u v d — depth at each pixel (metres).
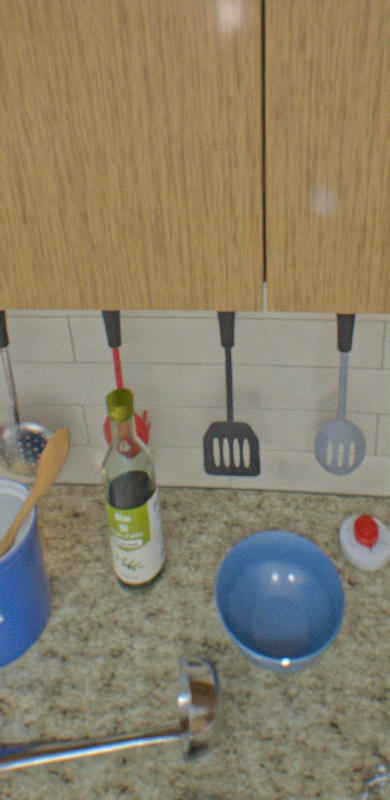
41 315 0.890
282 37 0.405
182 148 0.445
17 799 0.718
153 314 0.875
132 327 0.888
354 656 0.811
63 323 0.893
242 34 0.407
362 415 0.925
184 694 0.771
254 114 0.430
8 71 0.430
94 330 0.895
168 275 0.494
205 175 0.453
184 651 0.751
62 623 0.858
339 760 0.730
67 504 1.004
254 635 0.827
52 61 0.425
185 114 0.433
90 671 0.810
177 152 0.447
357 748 0.738
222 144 0.441
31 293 0.512
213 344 0.891
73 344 0.910
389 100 0.418
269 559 0.876
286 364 0.896
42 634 0.849
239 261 0.483
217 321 0.872
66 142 0.450
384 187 0.446
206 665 0.732
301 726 0.755
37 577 0.817
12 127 0.448
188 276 0.493
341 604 0.792
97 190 0.465
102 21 0.410
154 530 0.846
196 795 0.711
